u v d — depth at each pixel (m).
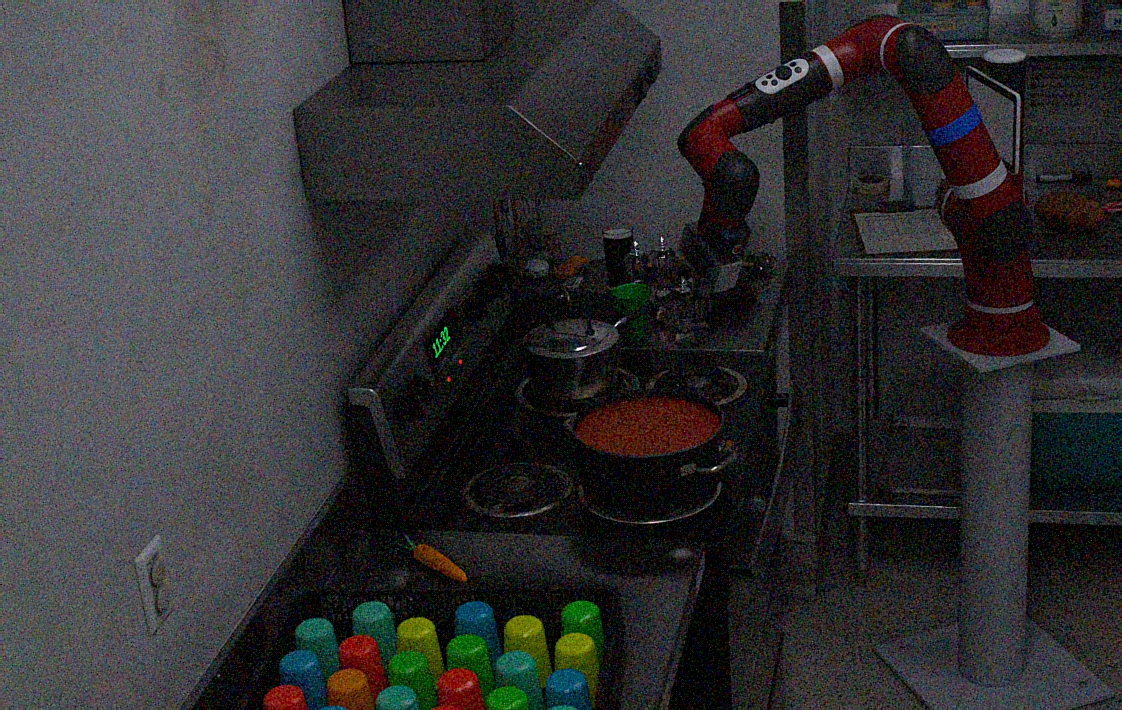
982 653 3.826
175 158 2.247
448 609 2.515
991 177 3.180
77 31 1.995
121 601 2.120
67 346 1.983
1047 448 4.158
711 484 2.892
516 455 3.131
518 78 2.693
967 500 3.711
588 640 2.355
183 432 2.281
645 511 2.857
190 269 2.295
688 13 3.782
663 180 3.952
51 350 1.949
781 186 3.896
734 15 3.762
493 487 2.990
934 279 4.534
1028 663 3.925
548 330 3.318
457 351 3.179
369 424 2.829
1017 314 3.503
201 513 2.339
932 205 4.218
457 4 2.788
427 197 2.641
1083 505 4.117
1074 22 3.962
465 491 3.008
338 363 2.842
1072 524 4.505
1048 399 4.104
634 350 3.541
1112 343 4.247
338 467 2.849
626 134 3.927
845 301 4.616
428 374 3.026
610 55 2.995
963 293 4.534
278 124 2.580
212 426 2.369
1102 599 4.168
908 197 4.286
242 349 2.464
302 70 2.670
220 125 2.380
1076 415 4.108
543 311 3.681
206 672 2.346
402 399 2.869
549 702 2.272
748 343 3.517
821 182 4.281
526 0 3.231
